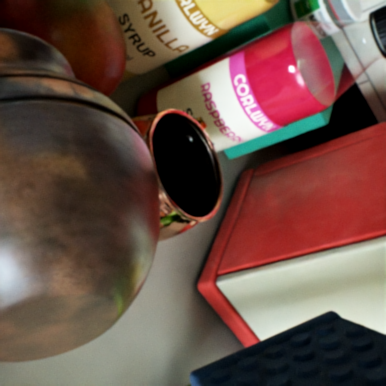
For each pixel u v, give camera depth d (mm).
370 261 478
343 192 540
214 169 473
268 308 547
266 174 641
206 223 611
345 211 518
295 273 510
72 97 296
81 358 443
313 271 503
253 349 90
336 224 512
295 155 637
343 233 498
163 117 463
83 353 446
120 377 468
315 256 497
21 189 266
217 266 566
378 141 570
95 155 286
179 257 563
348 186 543
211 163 475
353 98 734
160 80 614
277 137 640
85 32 409
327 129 771
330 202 540
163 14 478
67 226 272
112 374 462
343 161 578
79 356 442
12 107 278
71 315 296
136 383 479
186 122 462
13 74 296
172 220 427
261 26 568
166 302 532
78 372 438
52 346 317
